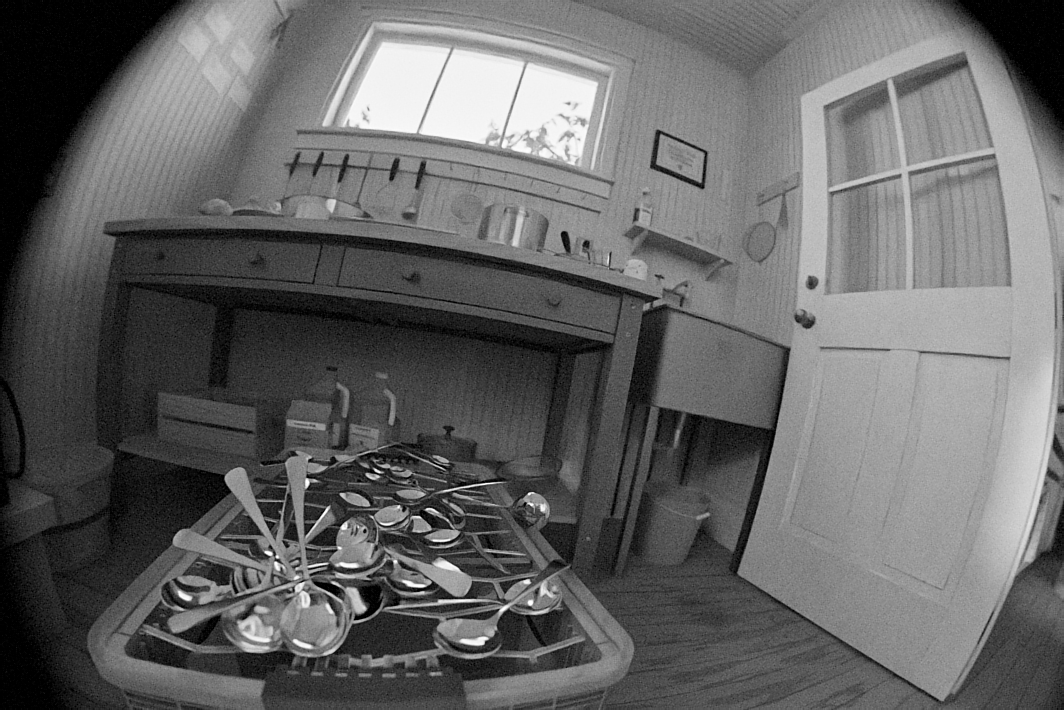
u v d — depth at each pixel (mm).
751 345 1103
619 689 629
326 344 1278
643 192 1415
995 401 527
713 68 1437
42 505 225
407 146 1192
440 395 1430
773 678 673
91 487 415
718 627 887
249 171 1030
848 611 809
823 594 897
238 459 805
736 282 1672
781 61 1220
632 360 903
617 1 1157
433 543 409
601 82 1404
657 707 585
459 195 1304
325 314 1207
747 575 1180
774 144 1371
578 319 858
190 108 599
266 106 971
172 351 957
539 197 1384
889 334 794
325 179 1144
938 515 637
